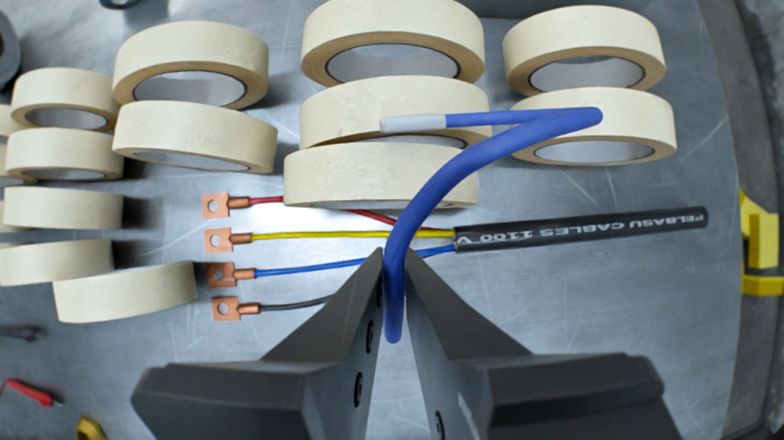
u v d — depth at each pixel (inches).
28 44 11.22
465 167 3.98
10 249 7.05
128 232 11.35
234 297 11.30
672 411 11.53
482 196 11.41
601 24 7.14
